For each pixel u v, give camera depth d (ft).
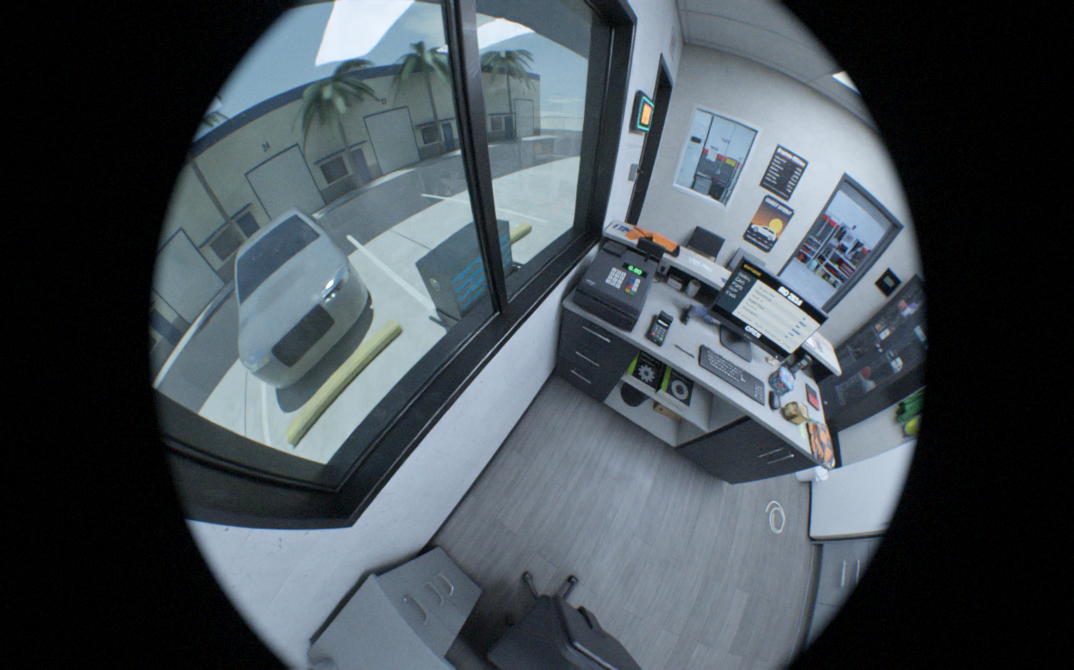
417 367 2.142
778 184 3.737
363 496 1.327
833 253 9.451
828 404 3.782
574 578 2.956
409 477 1.858
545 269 3.143
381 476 1.457
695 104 4.023
